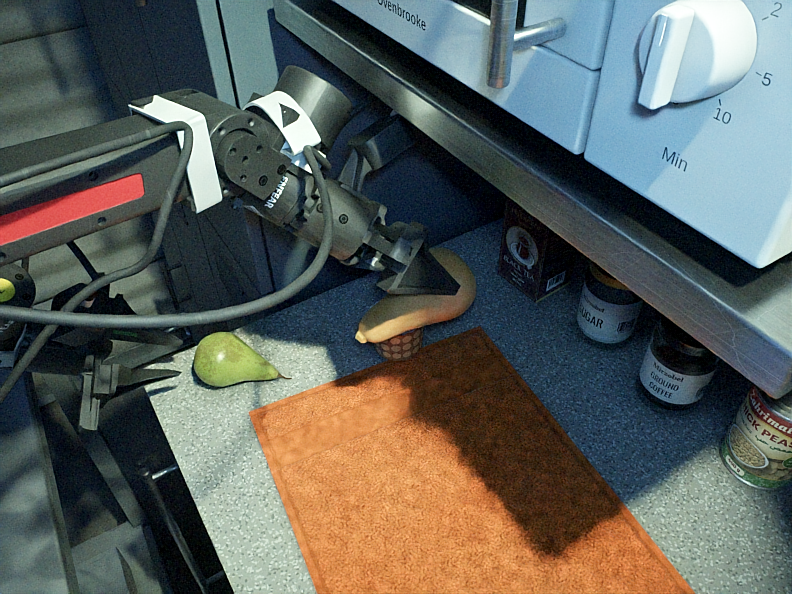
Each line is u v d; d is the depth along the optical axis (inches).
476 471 26.36
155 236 16.45
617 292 31.33
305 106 19.80
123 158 15.53
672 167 11.98
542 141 15.65
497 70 12.58
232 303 41.86
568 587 22.96
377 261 24.84
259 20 24.81
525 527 24.60
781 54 9.54
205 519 25.22
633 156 12.67
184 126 16.06
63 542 25.21
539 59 13.88
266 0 24.51
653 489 25.84
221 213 33.88
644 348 31.23
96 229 15.79
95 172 15.20
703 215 11.79
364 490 25.83
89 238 66.61
